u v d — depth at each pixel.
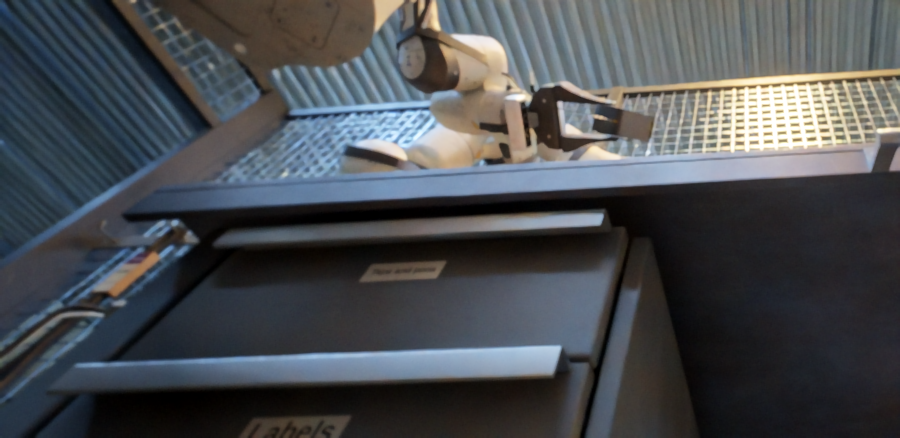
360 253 0.479
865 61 5.048
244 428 0.348
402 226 0.465
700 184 0.457
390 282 0.446
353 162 0.882
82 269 1.569
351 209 0.480
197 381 0.350
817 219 0.524
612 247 0.458
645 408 0.435
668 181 0.460
